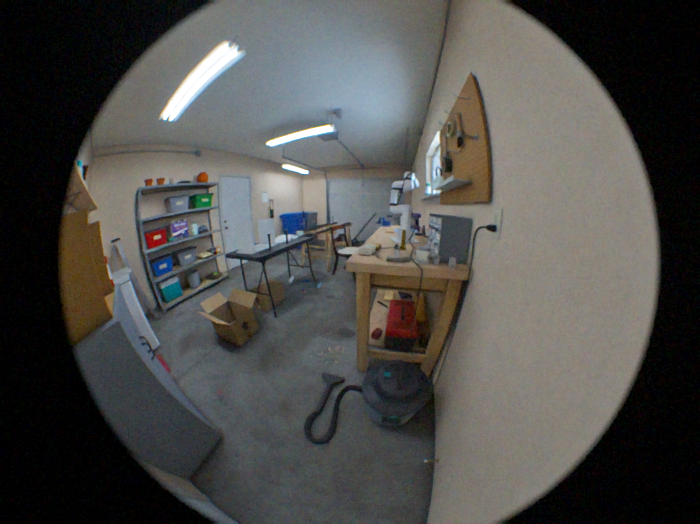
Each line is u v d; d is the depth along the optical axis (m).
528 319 0.276
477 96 0.362
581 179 0.097
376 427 0.658
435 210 1.586
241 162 2.830
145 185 0.860
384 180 4.876
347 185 5.178
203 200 1.912
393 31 0.397
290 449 0.468
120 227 0.632
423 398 0.579
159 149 0.939
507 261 0.416
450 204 1.075
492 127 0.380
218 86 0.646
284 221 4.508
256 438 0.473
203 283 2.134
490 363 0.396
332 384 0.951
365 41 0.534
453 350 0.760
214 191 2.360
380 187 4.971
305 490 0.234
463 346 0.652
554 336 0.170
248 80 0.764
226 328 1.138
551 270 0.217
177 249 1.760
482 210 0.597
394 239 1.321
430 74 0.860
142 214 1.001
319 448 0.508
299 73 0.886
